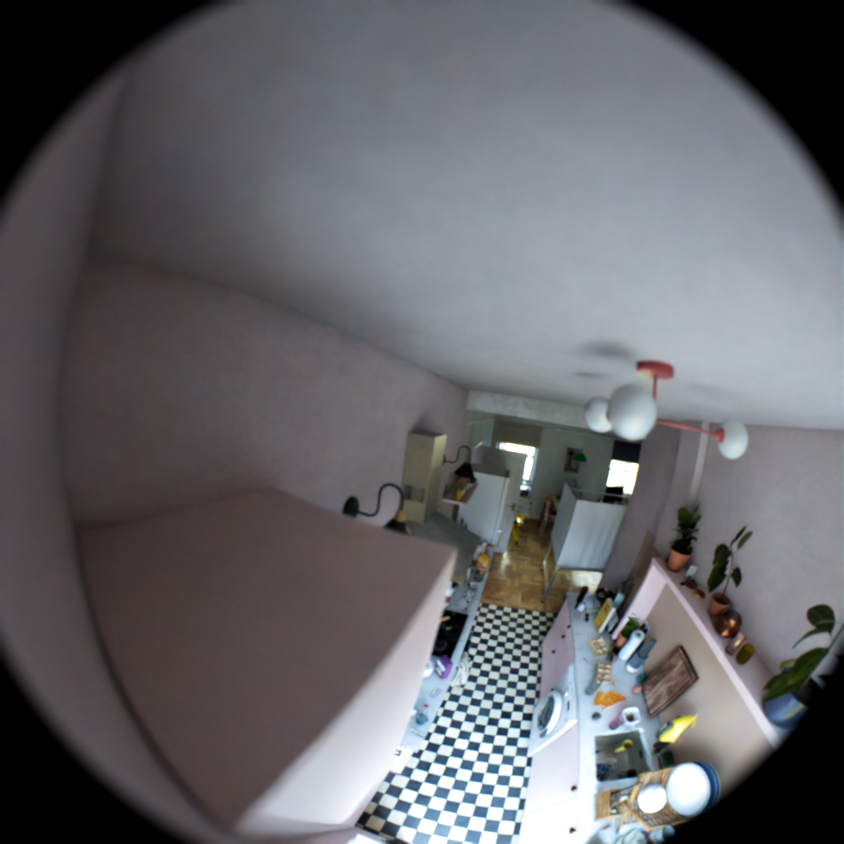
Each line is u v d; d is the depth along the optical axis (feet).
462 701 5.238
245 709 0.347
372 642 0.842
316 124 0.322
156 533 1.001
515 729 3.815
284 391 2.387
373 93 0.240
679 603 3.217
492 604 10.834
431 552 1.692
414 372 5.297
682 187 0.233
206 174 0.381
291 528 1.674
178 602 0.647
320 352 2.768
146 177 0.241
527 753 2.798
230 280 1.364
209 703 0.299
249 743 0.232
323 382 2.914
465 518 11.949
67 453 0.521
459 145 0.421
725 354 0.943
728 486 2.852
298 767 0.216
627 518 8.438
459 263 1.187
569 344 2.159
